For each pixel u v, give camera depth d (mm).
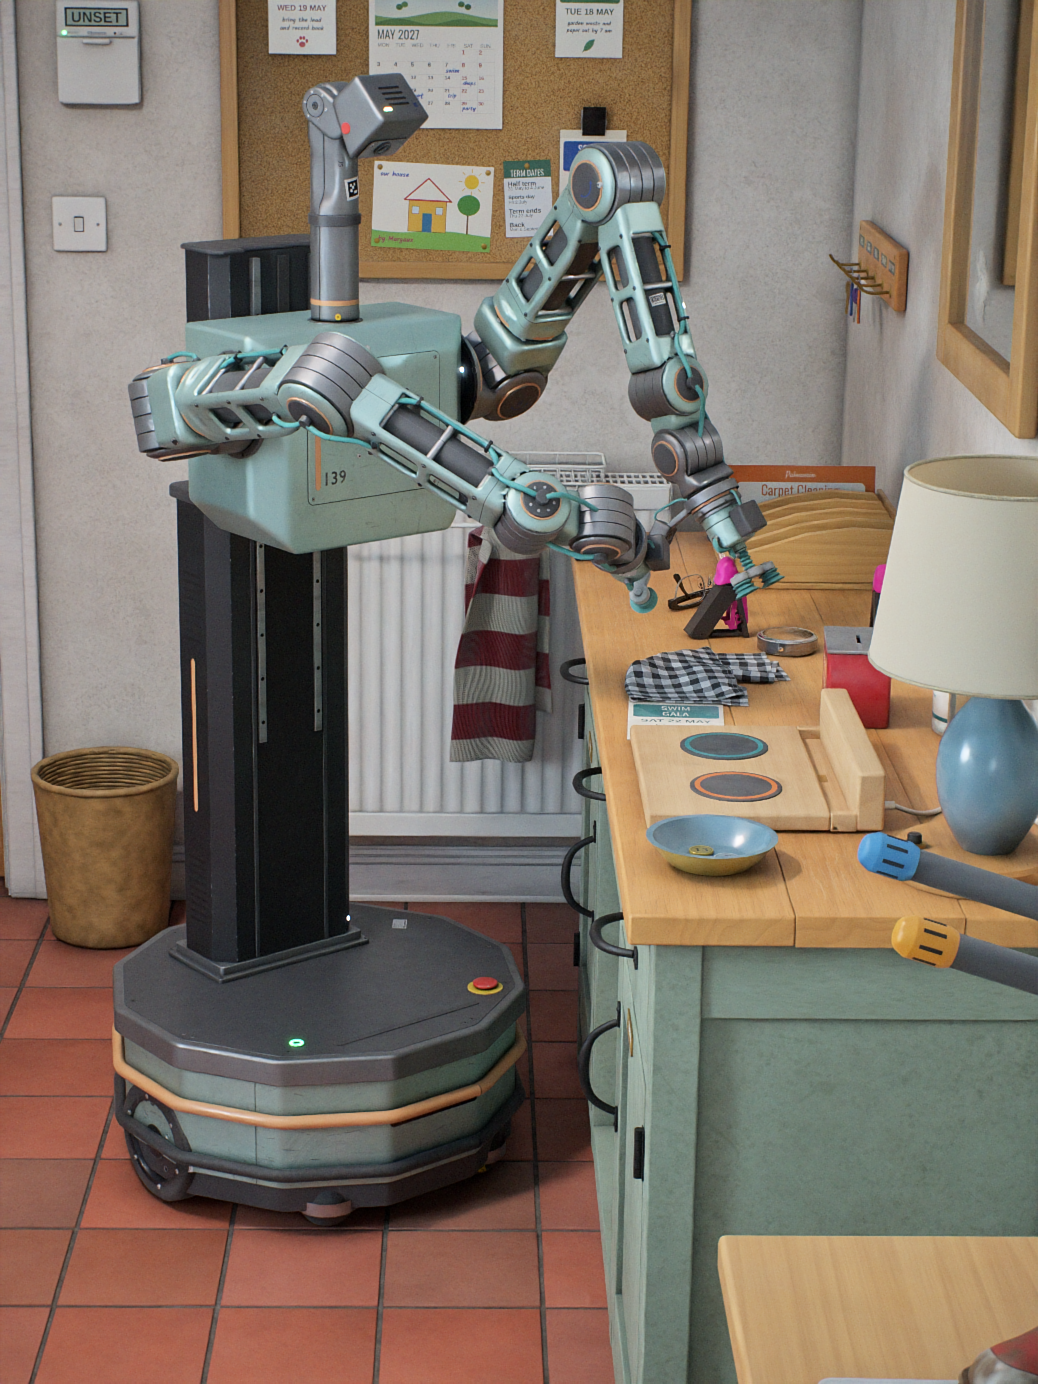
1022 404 2891
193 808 3616
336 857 3708
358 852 4615
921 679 2365
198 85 4256
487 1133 3549
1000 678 2332
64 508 4447
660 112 4264
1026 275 2854
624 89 4253
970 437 3296
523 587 4251
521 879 4629
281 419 2977
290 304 3456
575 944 3931
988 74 3138
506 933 4500
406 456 2889
